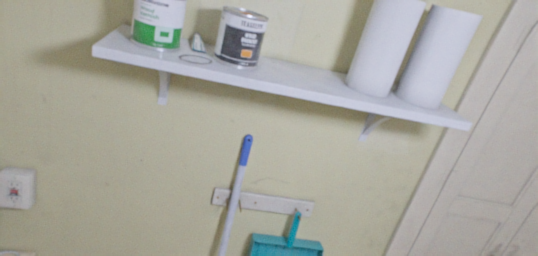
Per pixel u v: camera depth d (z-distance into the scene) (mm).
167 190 1141
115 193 1126
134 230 1191
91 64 956
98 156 1068
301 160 1145
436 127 1142
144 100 1010
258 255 1240
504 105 1109
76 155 1060
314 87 827
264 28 808
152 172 1108
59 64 948
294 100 1055
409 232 1289
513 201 1282
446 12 822
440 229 1307
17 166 1056
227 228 1147
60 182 1091
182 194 1153
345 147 1141
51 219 1141
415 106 886
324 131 1109
